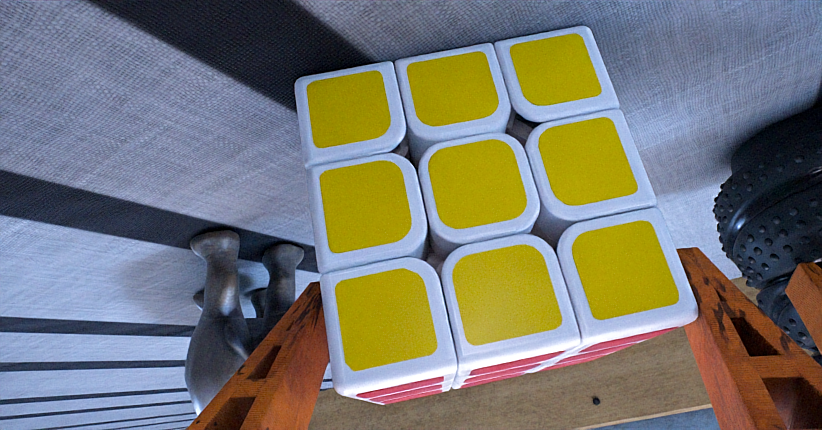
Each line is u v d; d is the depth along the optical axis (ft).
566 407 2.203
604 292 0.261
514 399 2.328
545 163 0.287
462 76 0.308
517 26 0.315
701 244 1.006
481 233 0.274
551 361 0.337
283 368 0.283
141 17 0.254
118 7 0.246
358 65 0.319
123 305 0.654
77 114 0.309
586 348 0.278
